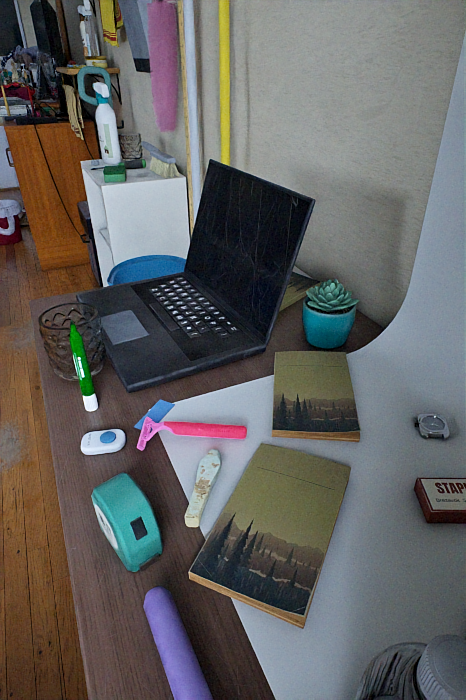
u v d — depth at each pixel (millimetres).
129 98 2034
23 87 3020
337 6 719
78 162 2635
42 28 2489
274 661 352
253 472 496
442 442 548
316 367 655
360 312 825
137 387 627
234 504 461
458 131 554
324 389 613
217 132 1249
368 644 362
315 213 908
